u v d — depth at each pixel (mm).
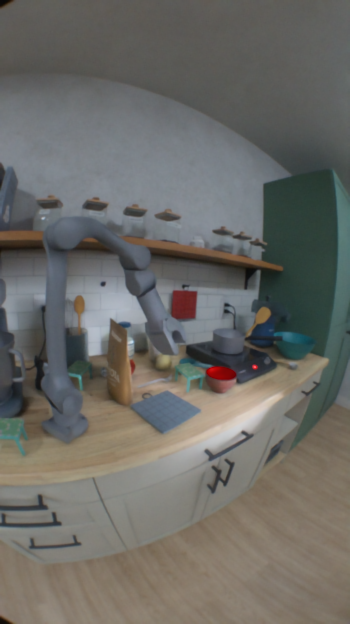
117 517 386
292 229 1160
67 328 726
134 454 364
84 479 318
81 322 816
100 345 881
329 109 560
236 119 925
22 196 567
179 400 587
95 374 702
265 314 1094
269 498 855
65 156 617
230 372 706
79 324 759
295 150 1118
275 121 854
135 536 462
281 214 1214
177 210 976
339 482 821
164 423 473
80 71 428
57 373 366
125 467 347
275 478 1019
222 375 722
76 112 557
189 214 1018
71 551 305
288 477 1005
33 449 296
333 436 1338
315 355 1045
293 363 882
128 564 405
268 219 1312
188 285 1024
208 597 231
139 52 380
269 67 416
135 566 401
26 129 460
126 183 804
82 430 394
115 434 418
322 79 362
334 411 1722
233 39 280
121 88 612
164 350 622
